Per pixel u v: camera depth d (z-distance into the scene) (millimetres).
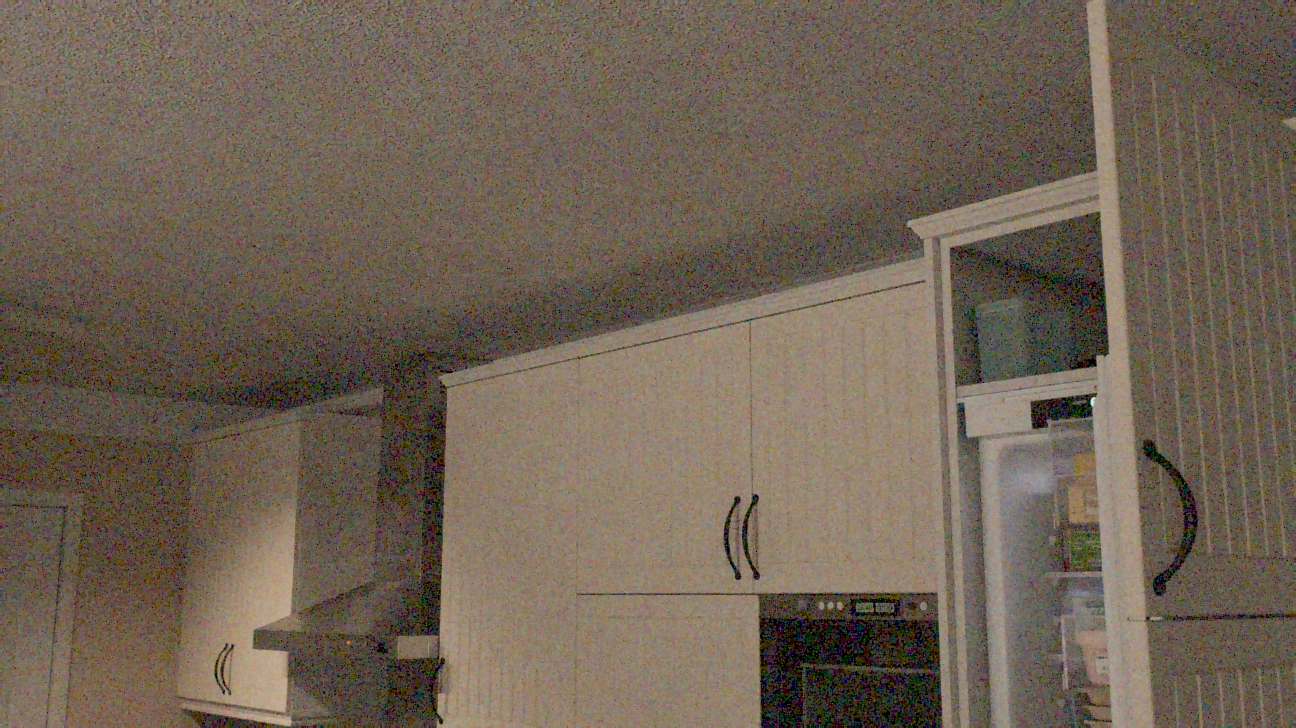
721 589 2650
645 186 2340
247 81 1866
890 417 2372
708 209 2478
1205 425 1275
